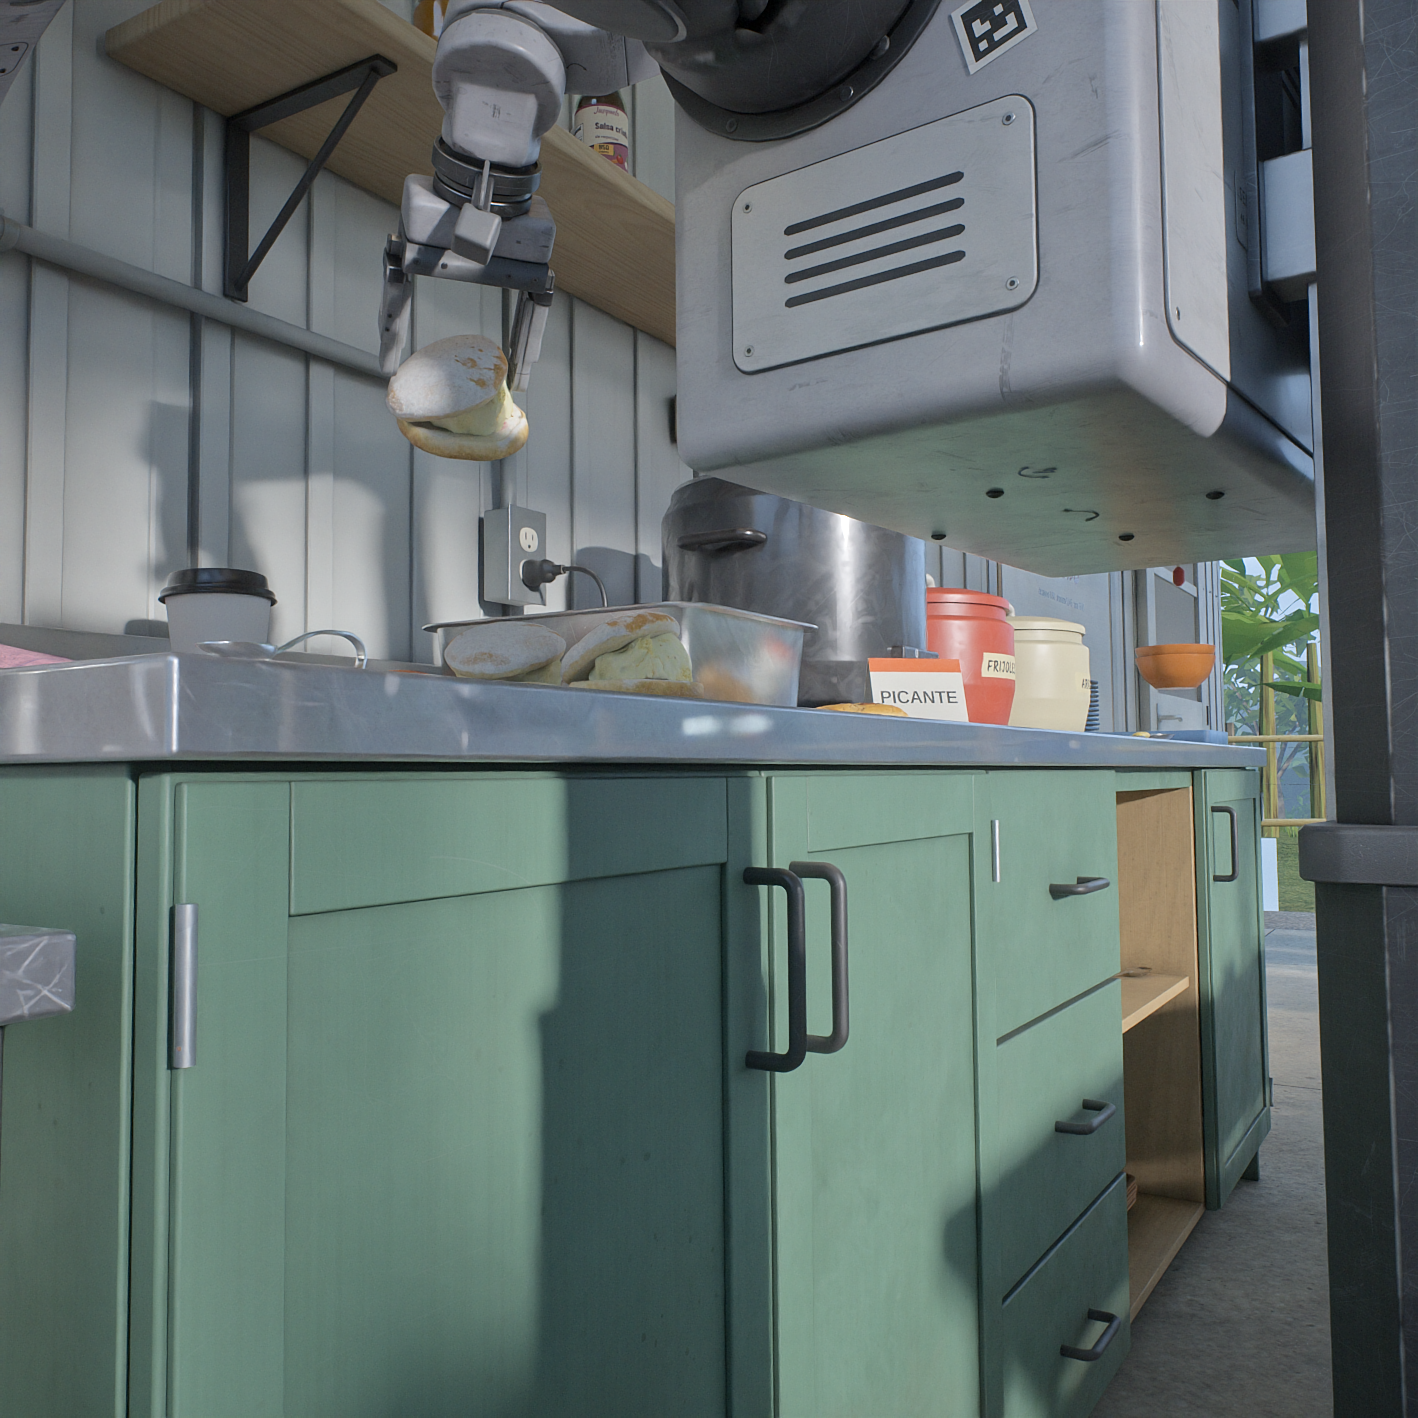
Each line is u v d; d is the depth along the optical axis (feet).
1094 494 1.600
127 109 3.801
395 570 4.665
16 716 1.689
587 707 2.218
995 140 1.218
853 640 4.699
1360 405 1.236
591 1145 2.288
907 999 3.523
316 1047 1.768
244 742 1.607
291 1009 1.734
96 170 3.708
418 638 4.718
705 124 1.435
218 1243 1.600
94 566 3.656
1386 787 1.199
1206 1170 7.116
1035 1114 4.415
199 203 4.009
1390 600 1.199
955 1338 3.729
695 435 1.433
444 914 1.992
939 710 4.273
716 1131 2.650
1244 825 8.324
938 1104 3.685
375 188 4.545
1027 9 1.207
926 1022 3.632
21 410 3.490
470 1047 2.030
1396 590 1.196
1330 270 1.282
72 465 3.611
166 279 3.772
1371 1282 1.170
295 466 4.289
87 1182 1.618
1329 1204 1.232
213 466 3.983
